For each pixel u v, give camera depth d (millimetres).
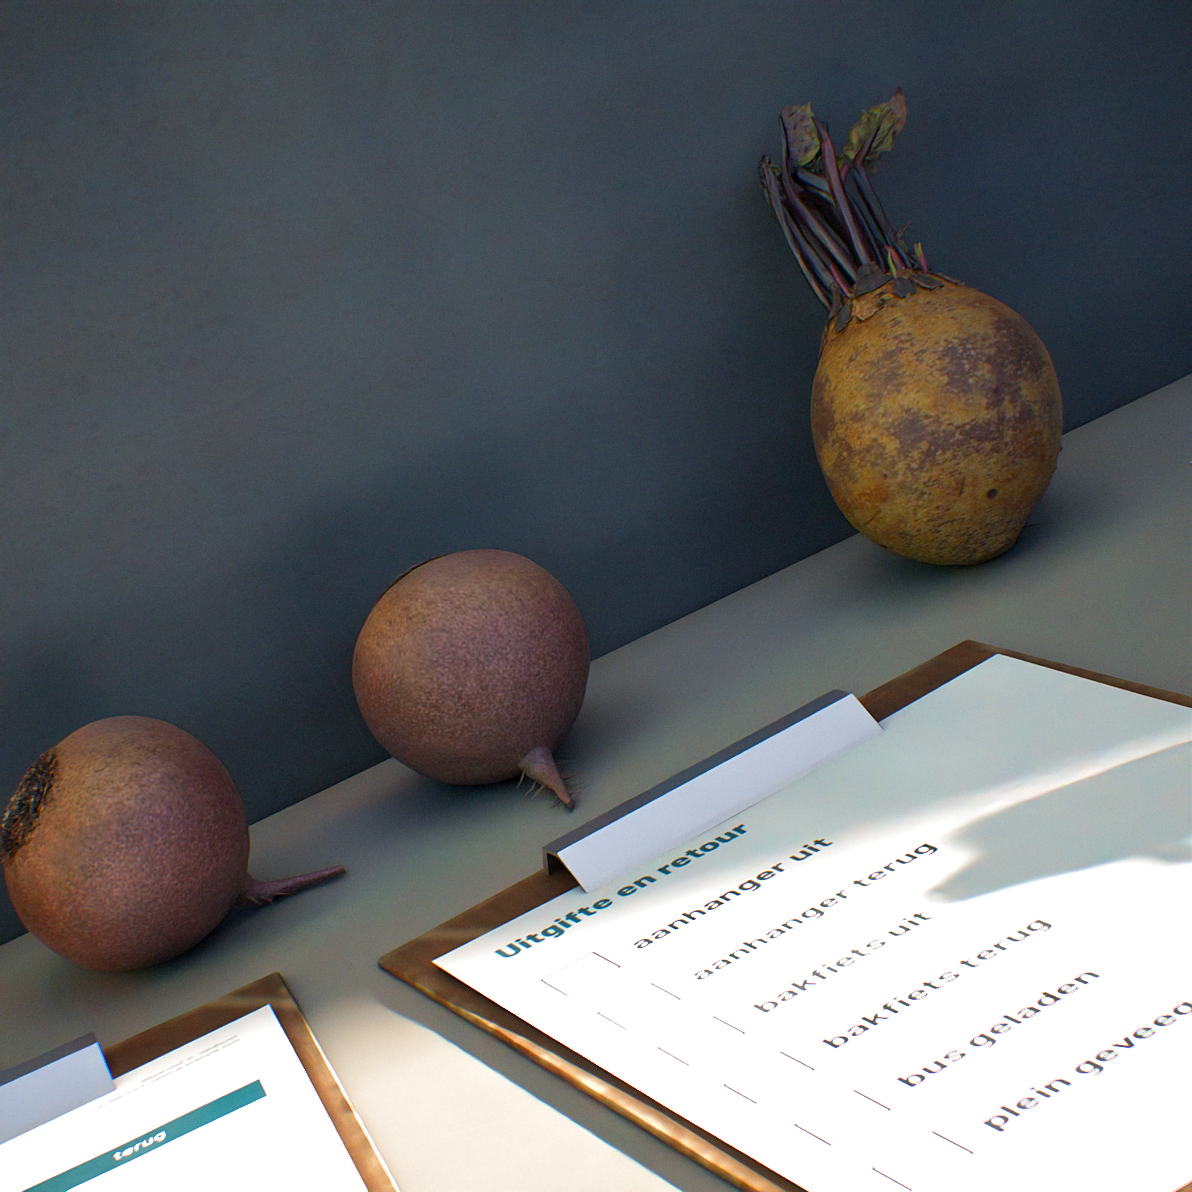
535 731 1039
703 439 1160
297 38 1081
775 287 1160
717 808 962
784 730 980
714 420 1160
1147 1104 720
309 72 1084
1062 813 880
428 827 1052
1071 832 867
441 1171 818
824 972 839
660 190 1137
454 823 1047
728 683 1080
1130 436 1177
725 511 1168
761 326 1161
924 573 1115
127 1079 933
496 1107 841
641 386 1147
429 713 1030
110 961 998
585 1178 787
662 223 1140
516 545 1140
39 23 1049
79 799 985
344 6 1085
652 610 1164
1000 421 1065
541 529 1143
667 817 959
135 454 1084
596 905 931
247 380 1094
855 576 1138
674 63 1131
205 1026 953
